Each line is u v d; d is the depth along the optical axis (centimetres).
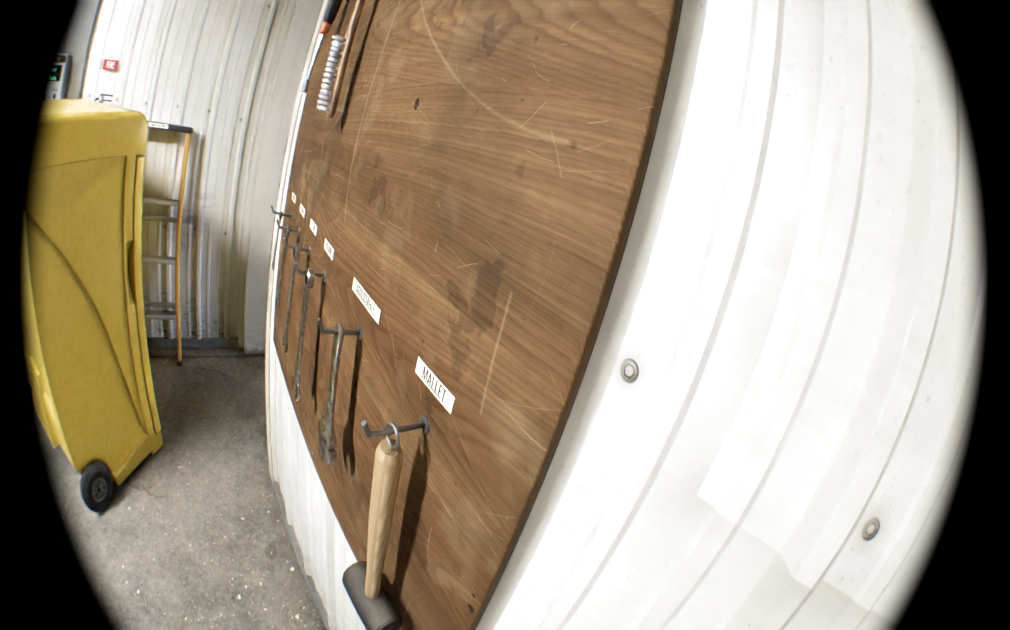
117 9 66.6
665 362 22.5
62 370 40.5
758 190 18.2
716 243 20.0
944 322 7.8
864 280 12.9
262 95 161.2
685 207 21.8
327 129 62.6
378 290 42.5
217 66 133.1
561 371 24.0
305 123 78.1
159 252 135.4
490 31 30.3
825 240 14.7
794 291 16.5
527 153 26.7
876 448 10.3
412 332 36.8
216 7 118.1
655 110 20.2
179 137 128.0
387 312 40.7
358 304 46.7
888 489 9.7
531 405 25.7
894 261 11.2
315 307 61.5
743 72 18.4
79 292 49.8
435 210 34.6
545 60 25.7
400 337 38.5
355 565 40.0
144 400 87.1
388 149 42.5
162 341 145.6
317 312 60.5
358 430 46.9
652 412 22.7
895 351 10.2
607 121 22.0
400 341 38.5
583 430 26.4
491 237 29.1
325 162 61.5
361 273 46.3
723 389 19.5
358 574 38.9
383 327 41.3
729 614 16.4
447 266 33.0
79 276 48.8
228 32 130.4
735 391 18.9
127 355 77.2
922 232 8.8
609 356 25.1
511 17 28.4
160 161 122.8
